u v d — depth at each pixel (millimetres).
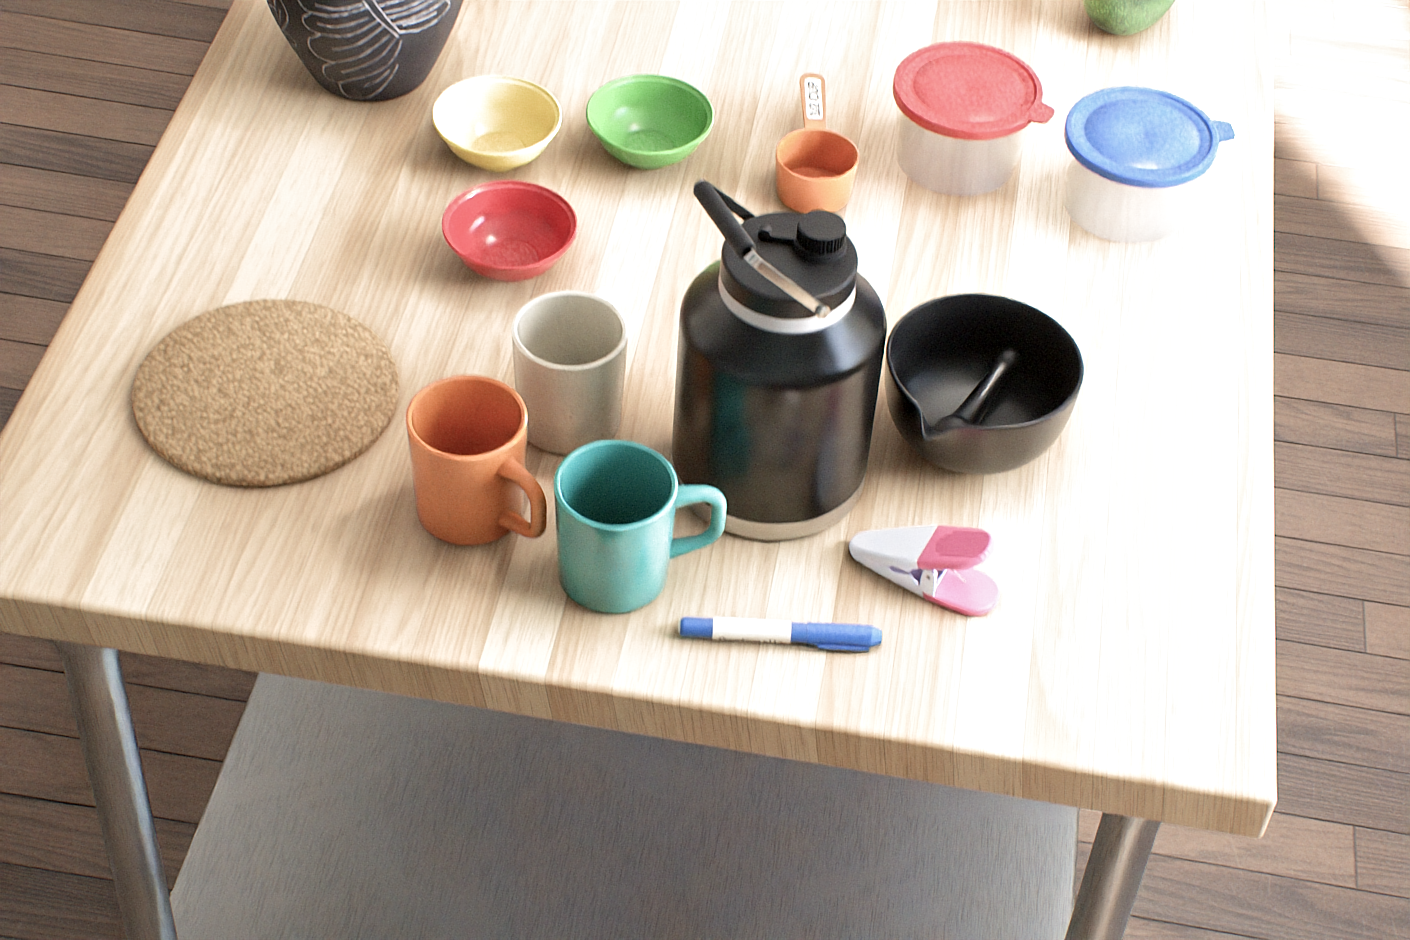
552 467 1646
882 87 1976
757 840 2162
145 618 1537
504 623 1544
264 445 1634
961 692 1522
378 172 1866
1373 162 3321
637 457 1543
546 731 2239
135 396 1662
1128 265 1829
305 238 1805
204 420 1649
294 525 1596
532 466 1646
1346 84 3448
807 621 1558
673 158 1852
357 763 2202
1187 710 1521
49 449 1635
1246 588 1598
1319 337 3059
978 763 1497
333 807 2166
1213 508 1649
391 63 1873
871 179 1890
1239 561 1615
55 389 1677
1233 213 1880
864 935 2097
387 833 2149
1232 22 2064
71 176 3166
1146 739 1502
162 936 1946
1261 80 2006
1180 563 1611
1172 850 2480
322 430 1647
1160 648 1556
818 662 1533
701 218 1845
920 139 1929
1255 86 1999
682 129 1902
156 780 2480
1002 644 1552
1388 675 2663
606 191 1863
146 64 3346
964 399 1701
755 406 1511
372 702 2254
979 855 2163
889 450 1674
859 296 1526
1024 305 1671
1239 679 1541
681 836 2161
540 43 1997
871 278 1805
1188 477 1669
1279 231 3206
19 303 2986
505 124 1900
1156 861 2469
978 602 1567
